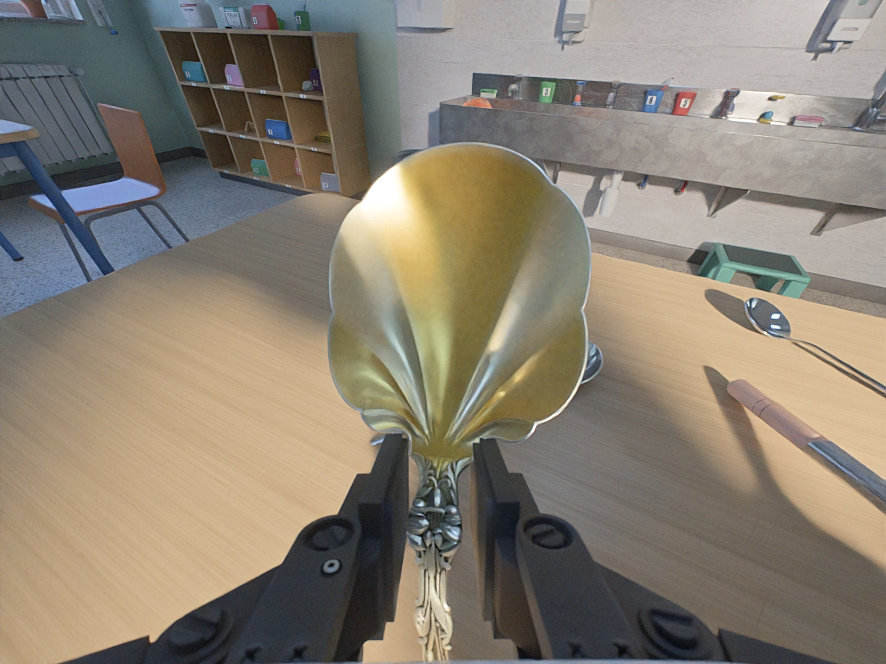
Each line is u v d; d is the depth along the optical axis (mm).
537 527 69
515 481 96
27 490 225
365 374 120
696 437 268
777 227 1708
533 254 113
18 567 193
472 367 117
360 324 123
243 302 386
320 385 298
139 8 2668
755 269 1542
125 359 316
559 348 105
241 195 2595
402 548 94
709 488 237
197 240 497
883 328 379
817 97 1403
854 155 1165
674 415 283
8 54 2262
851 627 182
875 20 1249
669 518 221
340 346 120
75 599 183
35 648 168
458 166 118
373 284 127
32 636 171
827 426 278
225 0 2316
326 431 264
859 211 1407
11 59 2278
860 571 201
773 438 269
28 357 315
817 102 1410
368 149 2481
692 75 1537
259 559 199
